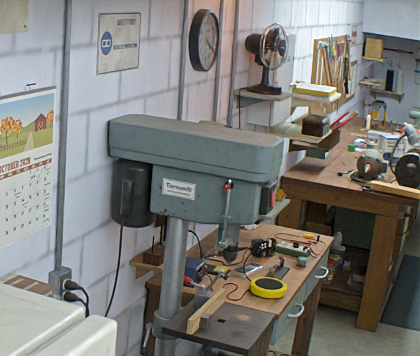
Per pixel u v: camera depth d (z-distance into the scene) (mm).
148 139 2302
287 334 4368
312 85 4073
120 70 2425
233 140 2157
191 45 2881
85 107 2274
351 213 5295
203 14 2884
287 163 4658
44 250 2215
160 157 2296
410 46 7490
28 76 1984
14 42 1902
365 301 4365
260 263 3130
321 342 4254
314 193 4425
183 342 3483
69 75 2162
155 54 2640
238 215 2220
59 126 2164
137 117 2445
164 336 2474
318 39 4875
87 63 2238
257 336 2288
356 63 6539
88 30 2209
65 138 2161
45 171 2129
